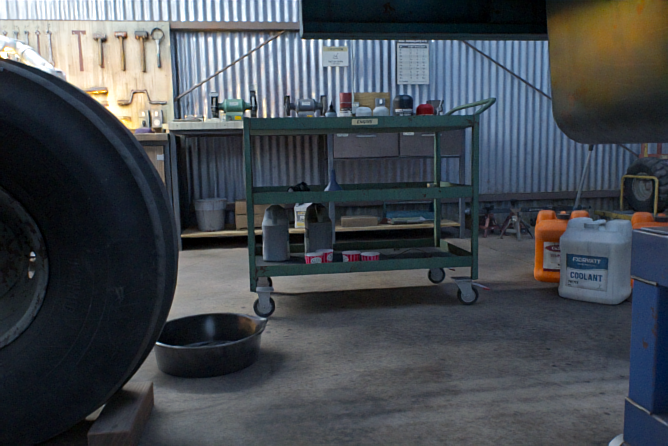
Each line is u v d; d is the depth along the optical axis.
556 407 1.548
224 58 4.961
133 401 1.476
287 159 5.146
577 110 0.591
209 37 4.925
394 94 5.203
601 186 5.600
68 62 4.658
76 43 4.649
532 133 5.433
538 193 5.408
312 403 1.608
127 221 1.283
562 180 5.549
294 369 1.870
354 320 2.411
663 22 0.455
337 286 3.049
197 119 4.256
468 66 5.282
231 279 3.289
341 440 1.395
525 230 4.560
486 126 5.362
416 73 5.090
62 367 1.283
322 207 2.865
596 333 2.165
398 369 1.848
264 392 1.692
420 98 5.242
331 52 4.962
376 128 2.476
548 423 1.458
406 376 1.789
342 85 5.137
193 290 3.035
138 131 4.339
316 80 5.090
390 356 1.970
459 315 2.449
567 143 5.497
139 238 1.300
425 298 2.752
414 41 5.052
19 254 1.381
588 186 5.587
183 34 4.892
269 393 1.684
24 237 1.396
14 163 1.222
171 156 4.251
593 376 1.754
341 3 0.729
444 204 5.407
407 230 5.243
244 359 1.871
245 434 1.437
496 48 5.283
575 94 0.590
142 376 1.840
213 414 1.554
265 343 2.139
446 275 3.262
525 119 5.406
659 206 4.773
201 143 5.013
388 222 4.734
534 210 5.215
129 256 1.287
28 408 1.285
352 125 2.399
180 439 1.419
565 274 2.675
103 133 1.272
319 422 1.492
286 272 2.436
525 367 1.840
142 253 1.306
